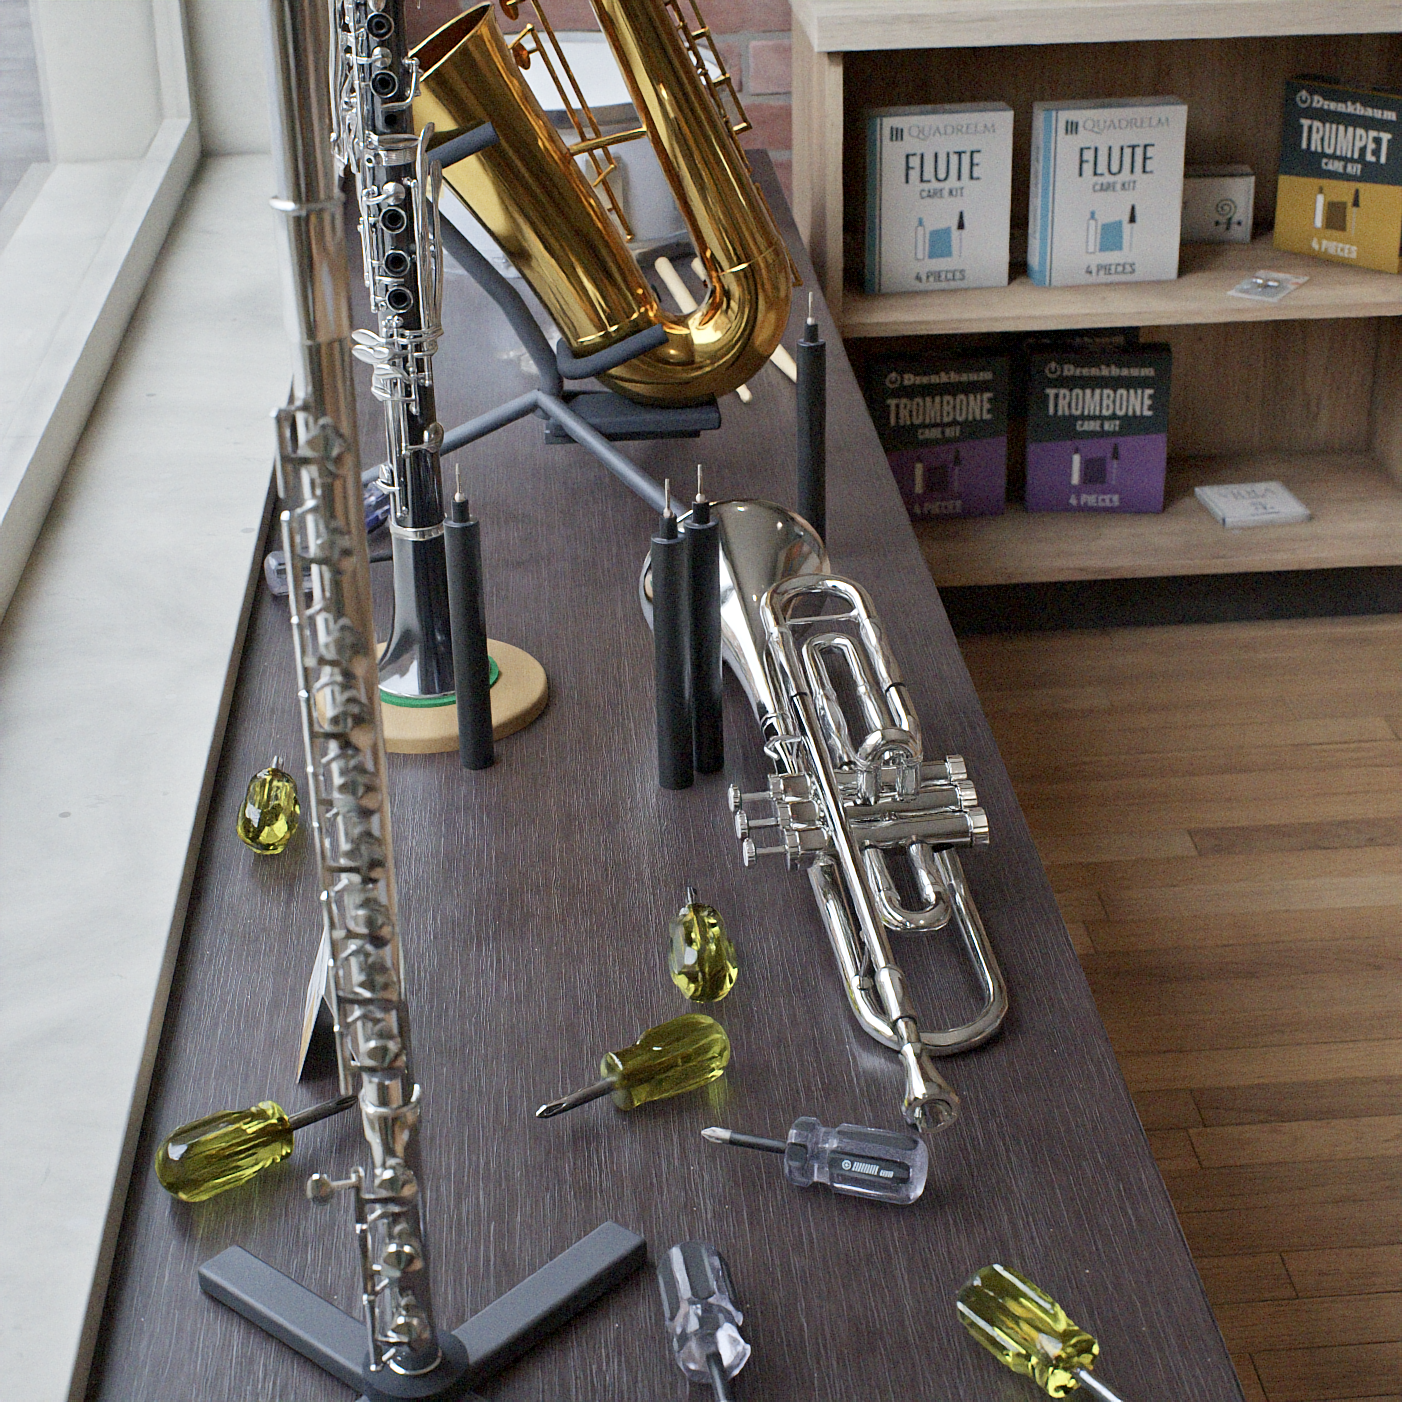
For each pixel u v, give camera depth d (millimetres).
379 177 1459
